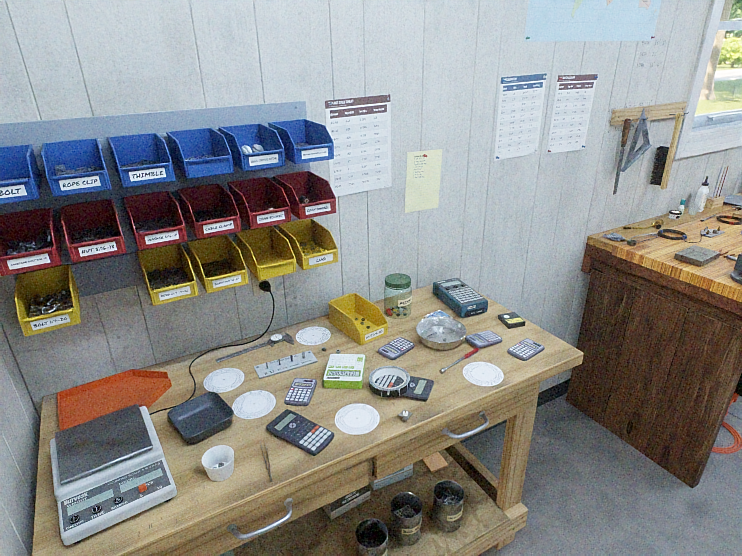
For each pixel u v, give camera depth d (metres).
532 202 1.936
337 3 1.280
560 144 1.889
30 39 1.005
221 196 1.275
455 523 1.634
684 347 1.941
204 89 1.200
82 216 1.152
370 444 1.101
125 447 1.009
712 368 1.863
